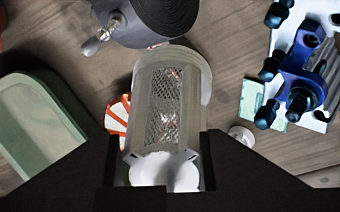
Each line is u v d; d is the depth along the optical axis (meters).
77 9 0.555
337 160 0.522
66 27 0.573
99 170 0.143
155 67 0.186
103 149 0.152
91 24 0.558
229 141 0.154
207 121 0.561
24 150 0.667
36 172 0.671
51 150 0.677
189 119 0.166
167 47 0.189
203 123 0.187
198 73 0.183
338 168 0.528
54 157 0.680
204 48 0.518
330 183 0.540
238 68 0.514
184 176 0.163
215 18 0.497
